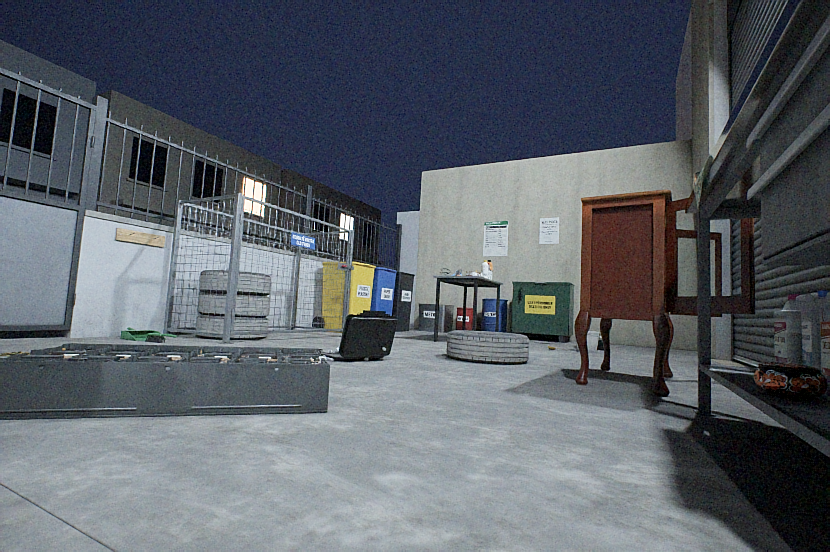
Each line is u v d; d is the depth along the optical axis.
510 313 6.718
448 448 1.077
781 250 0.821
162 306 3.757
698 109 5.275
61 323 3.101
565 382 2.270
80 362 1.174
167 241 3.792
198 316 3.730
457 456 1.021
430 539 0.645
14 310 2.863
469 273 4.630
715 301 1.877
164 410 1.227
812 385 0.908
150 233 3.656
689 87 6.088
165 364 1.236
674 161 5.847
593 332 4.351
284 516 0.691
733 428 1.448
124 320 3.474
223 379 1.279
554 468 0.975
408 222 7.779
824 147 0.633
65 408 1.157
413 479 0.869
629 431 1.336
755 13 3.632
